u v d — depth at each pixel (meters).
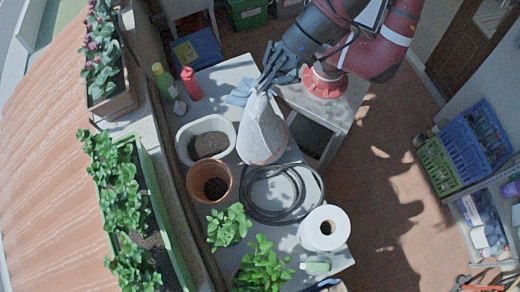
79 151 1.421
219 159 0.963
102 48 0.804
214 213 0.741
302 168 1.021
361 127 2.012
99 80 0.734
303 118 1.766
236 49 2.309
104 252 1.175
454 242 1.645
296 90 1.211
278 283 0.729
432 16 2.527
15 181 1.654
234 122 1.097
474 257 1.494
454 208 1.650
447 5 2.635
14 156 1.776
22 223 1.503
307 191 0.988
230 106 1.124
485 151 1.483
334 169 1.895
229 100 1.113
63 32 1.941
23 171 1.671
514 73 1.088
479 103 1.434
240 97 1.122
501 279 1.467
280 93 1.207
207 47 1.844
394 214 1.758
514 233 1.097
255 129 0.765
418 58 2.273
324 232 0.875
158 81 1.003
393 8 0.720
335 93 1.192
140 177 0.734
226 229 0.733
